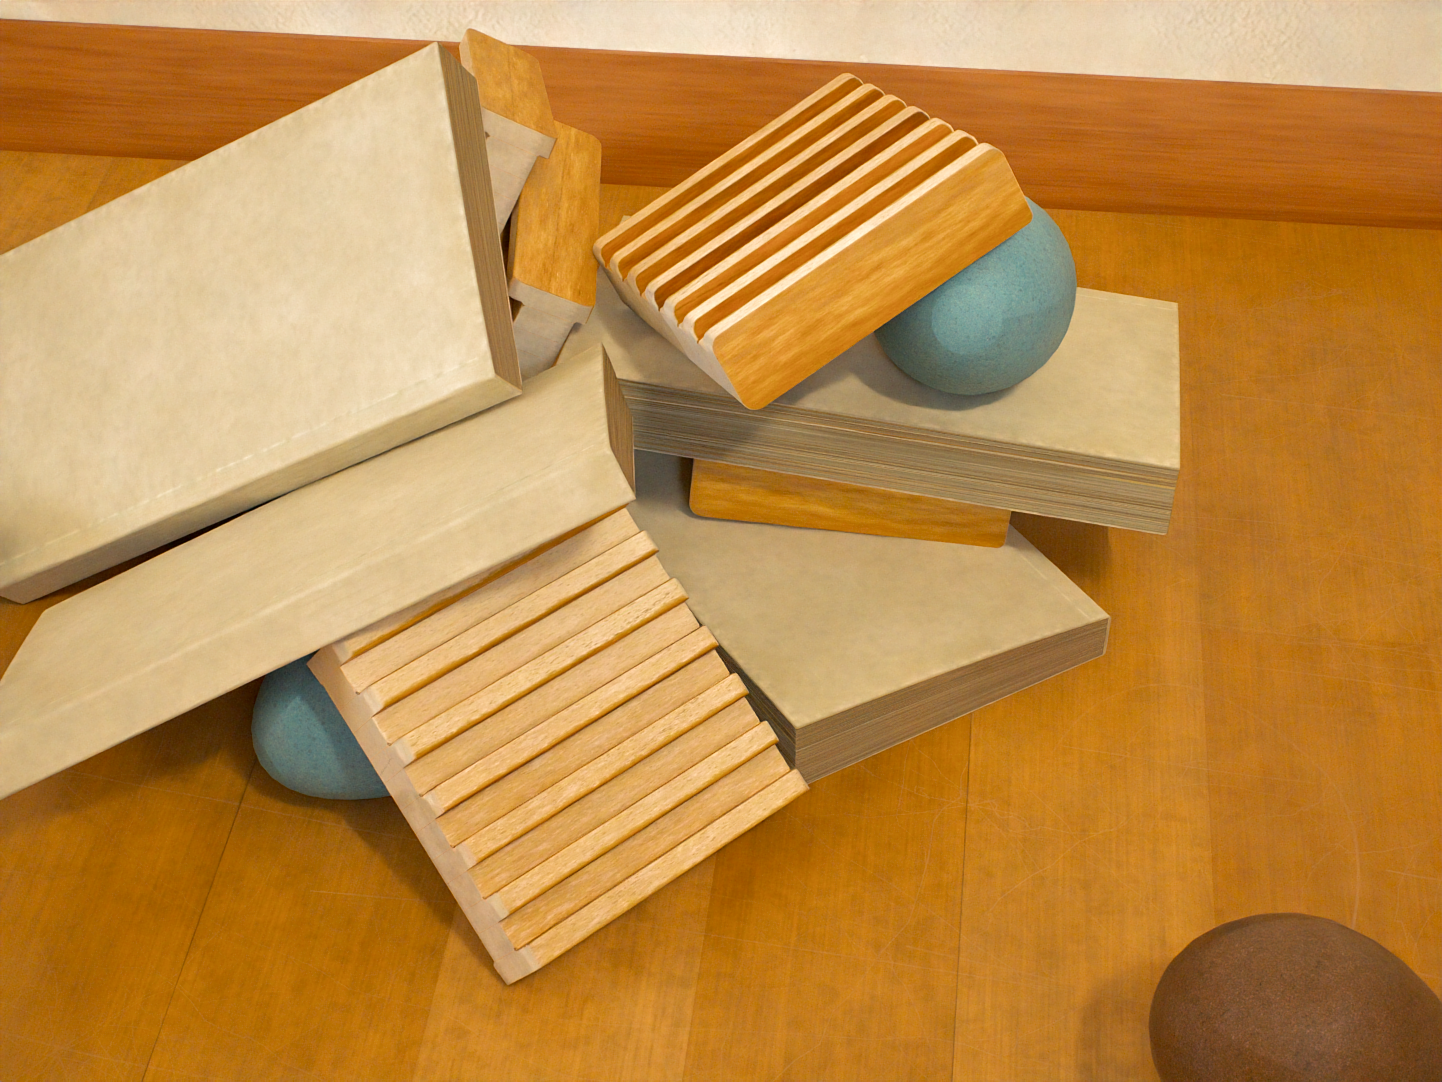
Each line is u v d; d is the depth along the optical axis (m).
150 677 0.633
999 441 0.722
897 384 0.740
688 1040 0.640
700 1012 0.647
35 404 0.764
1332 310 0.882
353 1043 0.639
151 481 0.736
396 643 0.651
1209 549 0.785
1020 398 0.741
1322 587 0.771
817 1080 0.630
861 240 0.674
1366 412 0.838
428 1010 0.647
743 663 0.712
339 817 0.699
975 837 0.693
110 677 0.637
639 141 0.935
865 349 0.756
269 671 0.634
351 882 0.681
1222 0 0.893
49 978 0.656
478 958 0.660
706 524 0.760
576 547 0.680
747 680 0.711
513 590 0.669
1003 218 0.687
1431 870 0.683
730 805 0.675
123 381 0.750
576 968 0.658
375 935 0.666
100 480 0.745
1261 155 0.914
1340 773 0.711
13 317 0.778
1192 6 0.896
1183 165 0.918
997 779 0.709
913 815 0.699
